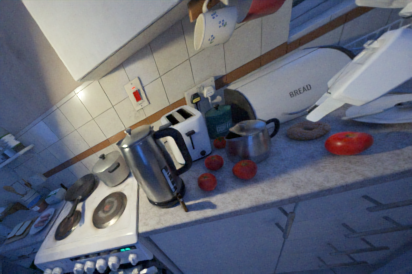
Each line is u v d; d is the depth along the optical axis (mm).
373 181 289
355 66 210
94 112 778
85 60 409
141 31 374
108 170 690
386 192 337
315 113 247
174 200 462
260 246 544
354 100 181
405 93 370
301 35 564
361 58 226
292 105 472
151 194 457
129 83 675
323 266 559
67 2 339
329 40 566
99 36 375
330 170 327
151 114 775
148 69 646
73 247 563
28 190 1146
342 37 559
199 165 559
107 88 701
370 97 171
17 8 544
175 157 624
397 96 360
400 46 149
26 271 1239
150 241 556
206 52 602
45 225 834
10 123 844
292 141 433
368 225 429
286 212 369
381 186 326
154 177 398
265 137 392
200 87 658
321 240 498
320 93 446
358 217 404
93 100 739
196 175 527
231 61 618
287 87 469
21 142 916
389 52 153
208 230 479
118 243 480
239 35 565
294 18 632
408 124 318
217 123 575
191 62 625
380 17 523
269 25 545
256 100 501
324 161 347
